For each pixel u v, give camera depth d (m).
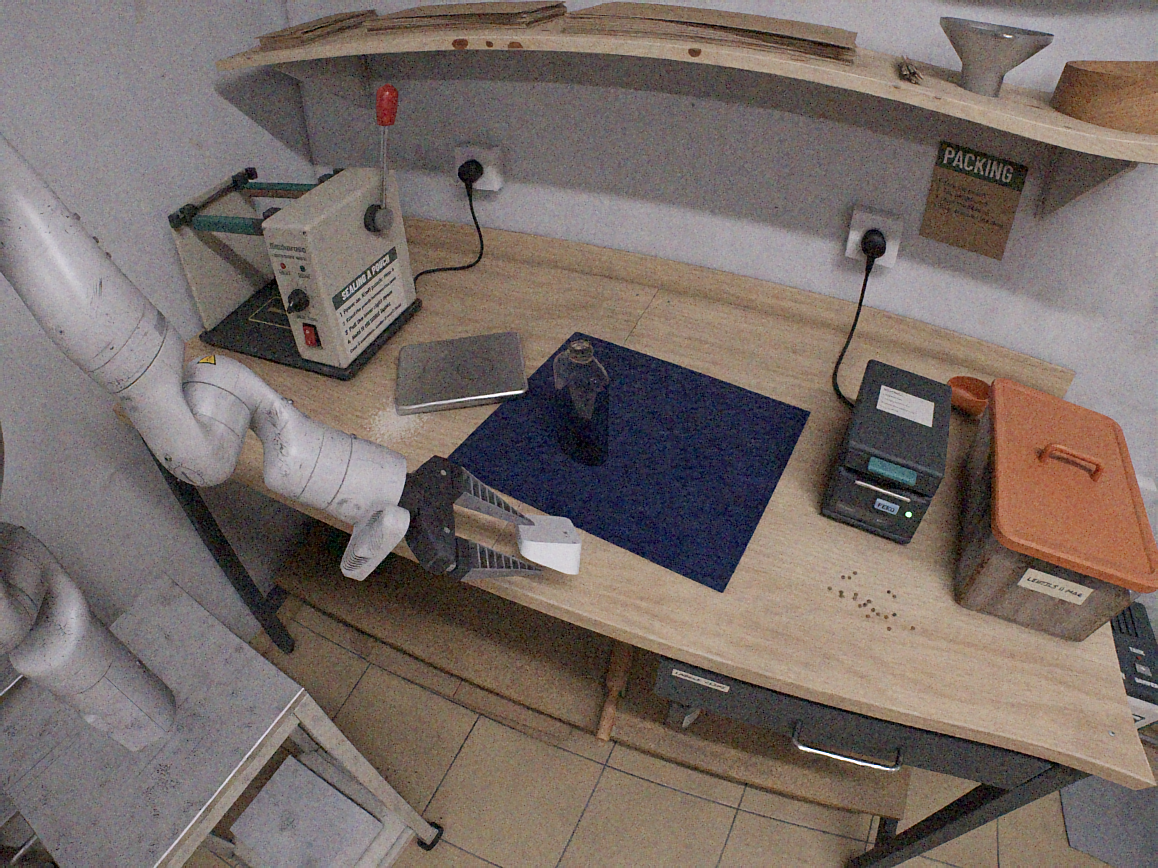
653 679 1.337
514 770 1.388
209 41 0.957
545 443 0.894
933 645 0.642
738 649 0.662
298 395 0.992
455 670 1.360
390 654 1.583
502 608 1.479
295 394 0.995
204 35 0.941
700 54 0.656
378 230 0.954
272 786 1.043
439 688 1.515
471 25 0.799
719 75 0.900
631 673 1.350
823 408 0.942
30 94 0.726
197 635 0.723
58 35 0.736
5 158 0.285
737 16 0.732
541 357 1.045
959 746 0.613
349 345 0.983
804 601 0.701
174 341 0.400
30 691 0.930
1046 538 0.564
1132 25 0.614
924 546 0.746
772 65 0.631
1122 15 0.612
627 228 1.154
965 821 0.751
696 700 0.761
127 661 0.569
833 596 0.704
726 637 0.674
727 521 0.787
